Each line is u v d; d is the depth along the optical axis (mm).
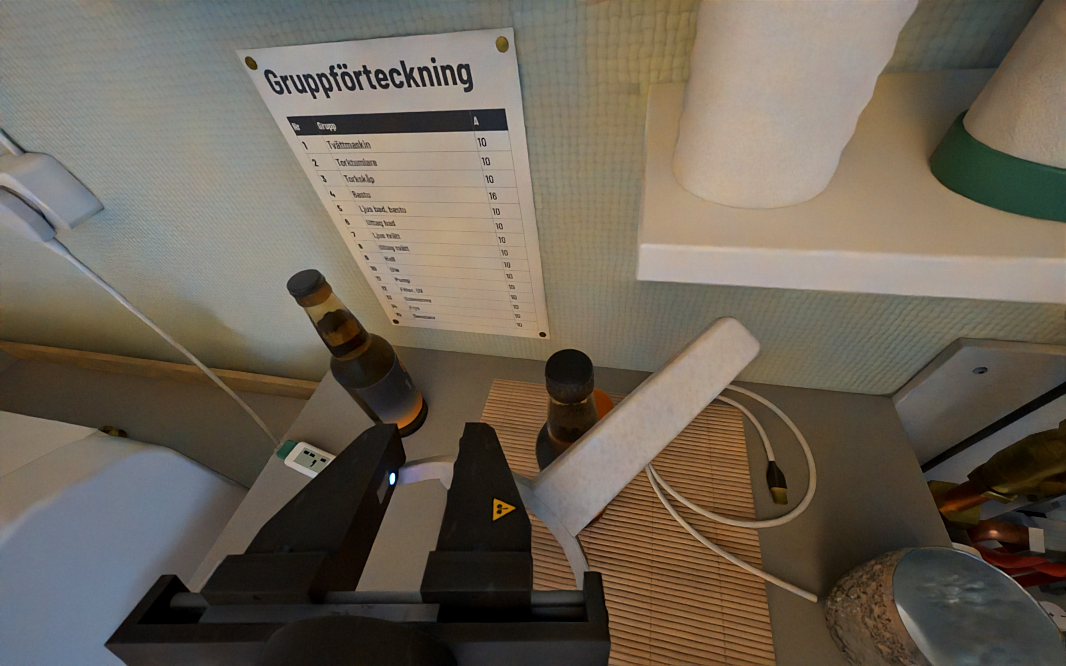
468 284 421
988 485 373
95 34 298
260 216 411
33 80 340
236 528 406
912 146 166
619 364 480
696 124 145
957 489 406
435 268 412
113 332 721
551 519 194
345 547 143
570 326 445
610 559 347
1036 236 125
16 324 789
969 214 135
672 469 392
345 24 258
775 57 115
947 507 417
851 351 387
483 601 122
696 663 297
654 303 392
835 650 296
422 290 444
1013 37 201
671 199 160
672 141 192
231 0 261
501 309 441
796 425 413
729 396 443
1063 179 120
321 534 144
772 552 341
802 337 386
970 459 461
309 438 466
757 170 139
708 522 358
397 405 409
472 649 115
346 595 130
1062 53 112
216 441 692
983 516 557
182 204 422
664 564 341
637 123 268
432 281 429
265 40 276
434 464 196
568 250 363
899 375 399
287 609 122
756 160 136
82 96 343
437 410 472
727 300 370
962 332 344
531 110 276
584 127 277
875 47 112
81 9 286
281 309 542
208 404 748
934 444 453
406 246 396
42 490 332
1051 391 304
